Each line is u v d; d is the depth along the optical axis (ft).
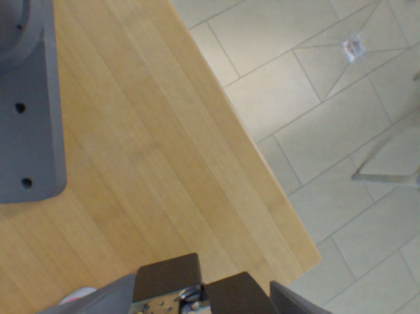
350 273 3.456
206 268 0.430
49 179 0.352
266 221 0.444
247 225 0.439
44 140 0.349
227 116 0.424
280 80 3.166
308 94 3.235
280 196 0.446
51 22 0.364
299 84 3.209
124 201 0.403
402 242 3.574
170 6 0.402
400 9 3.404
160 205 0.413
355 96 3.348
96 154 0.393
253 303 0.248
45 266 0.388
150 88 0.402
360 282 3.490
